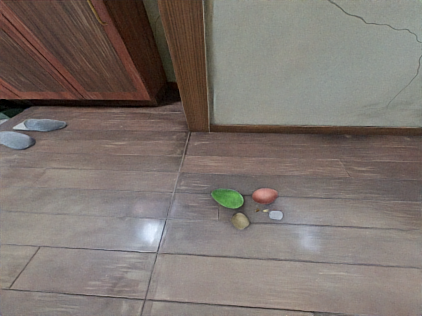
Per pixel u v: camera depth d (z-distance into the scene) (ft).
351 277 1.098
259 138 2.215
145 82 2.369
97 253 1.232
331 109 1.846
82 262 1.191
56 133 2.390
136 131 2.389
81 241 1.297
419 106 1.746
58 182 1.731
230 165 1.863
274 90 1.638
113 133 2.363
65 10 1.553
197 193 1.602
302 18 1.083
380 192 1.570
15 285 1.101
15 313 1.001
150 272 1.140
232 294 1.046
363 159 1.893
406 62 1.320
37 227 1.386
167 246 1.259
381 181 1.663
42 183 1.725
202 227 1.360
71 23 1.652
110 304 1.023
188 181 1.709
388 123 2.025
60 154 2.054
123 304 1.022
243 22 1.118
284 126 2.137
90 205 1.527
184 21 1.102
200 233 1.325
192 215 1.437
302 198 1.538
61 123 2.469
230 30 1.166
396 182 1.651
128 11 1.869
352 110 1.846
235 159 1.932
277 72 1.453
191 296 1.043
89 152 2.071
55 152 2.084
